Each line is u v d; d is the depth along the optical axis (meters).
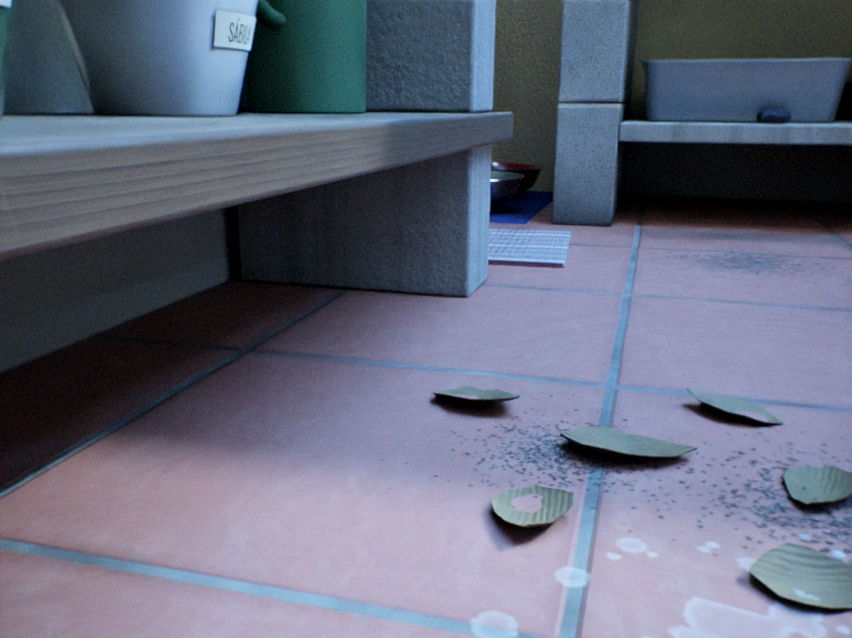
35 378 0.589
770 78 1.291
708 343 0.689
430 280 0.844
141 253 0.760
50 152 0.216
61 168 0.220
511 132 0.887
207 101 0.493
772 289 0.891
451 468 0.450
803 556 0.354
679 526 0.391
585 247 1.141
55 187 0.218
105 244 0.709
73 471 0.443
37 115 0.497
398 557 0.362
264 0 0.609
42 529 0.384
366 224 0.847
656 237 1.230
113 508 0.403
